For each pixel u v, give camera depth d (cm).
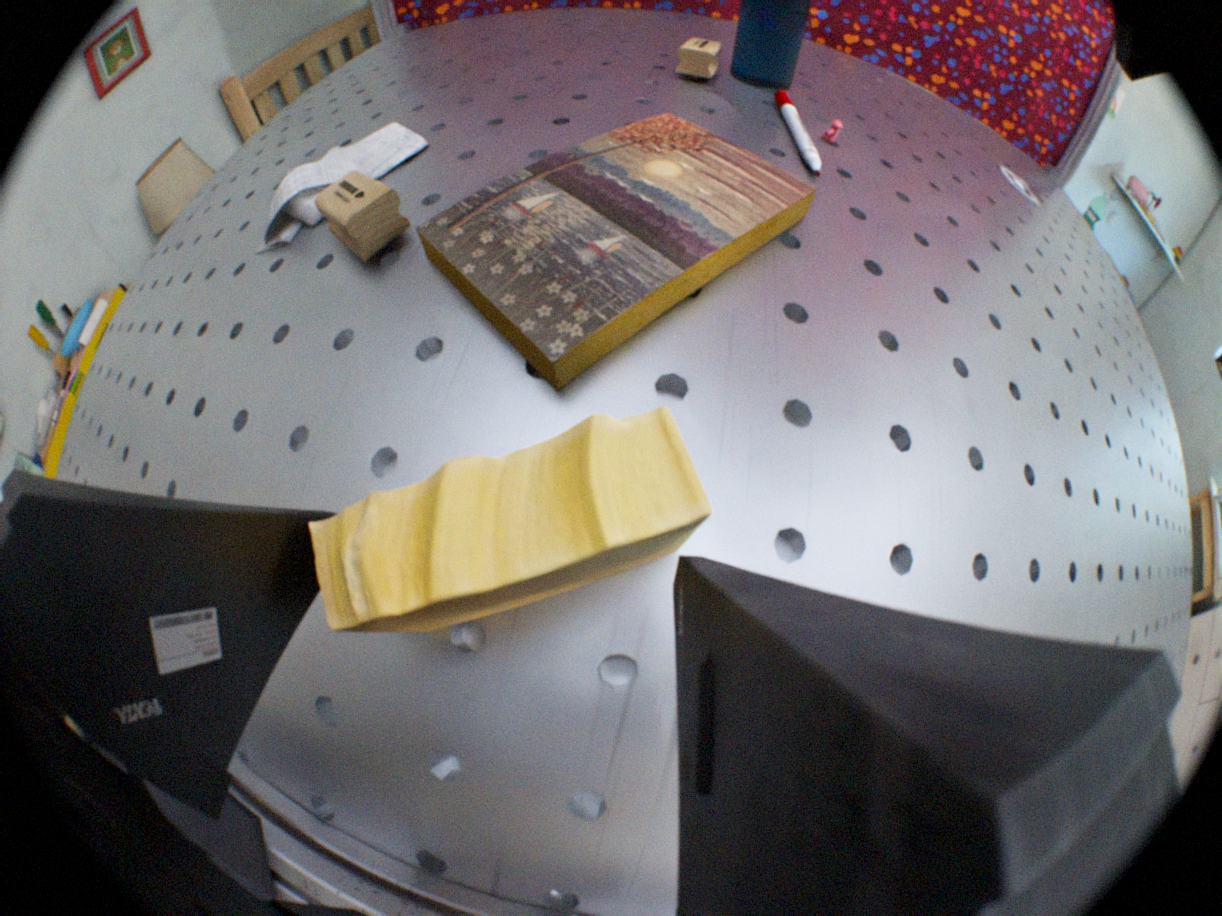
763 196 17.7
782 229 19.2
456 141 23.7
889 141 26.6
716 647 5.1
